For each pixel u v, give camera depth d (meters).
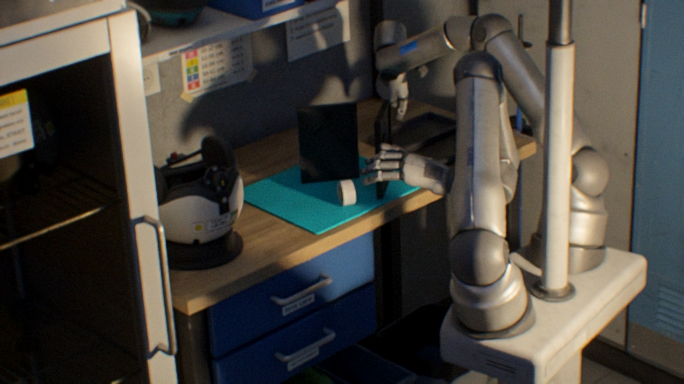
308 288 3.041
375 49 3.297
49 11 2.387
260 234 3.093
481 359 2.732
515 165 2.997
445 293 4.308
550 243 2.805
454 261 2.649
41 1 2.371
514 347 2.695
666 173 3.650
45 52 2.406
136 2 3.074
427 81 3.964
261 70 3.523
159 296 2.747
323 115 3.247
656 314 3.836
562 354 2.733
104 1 2.460
